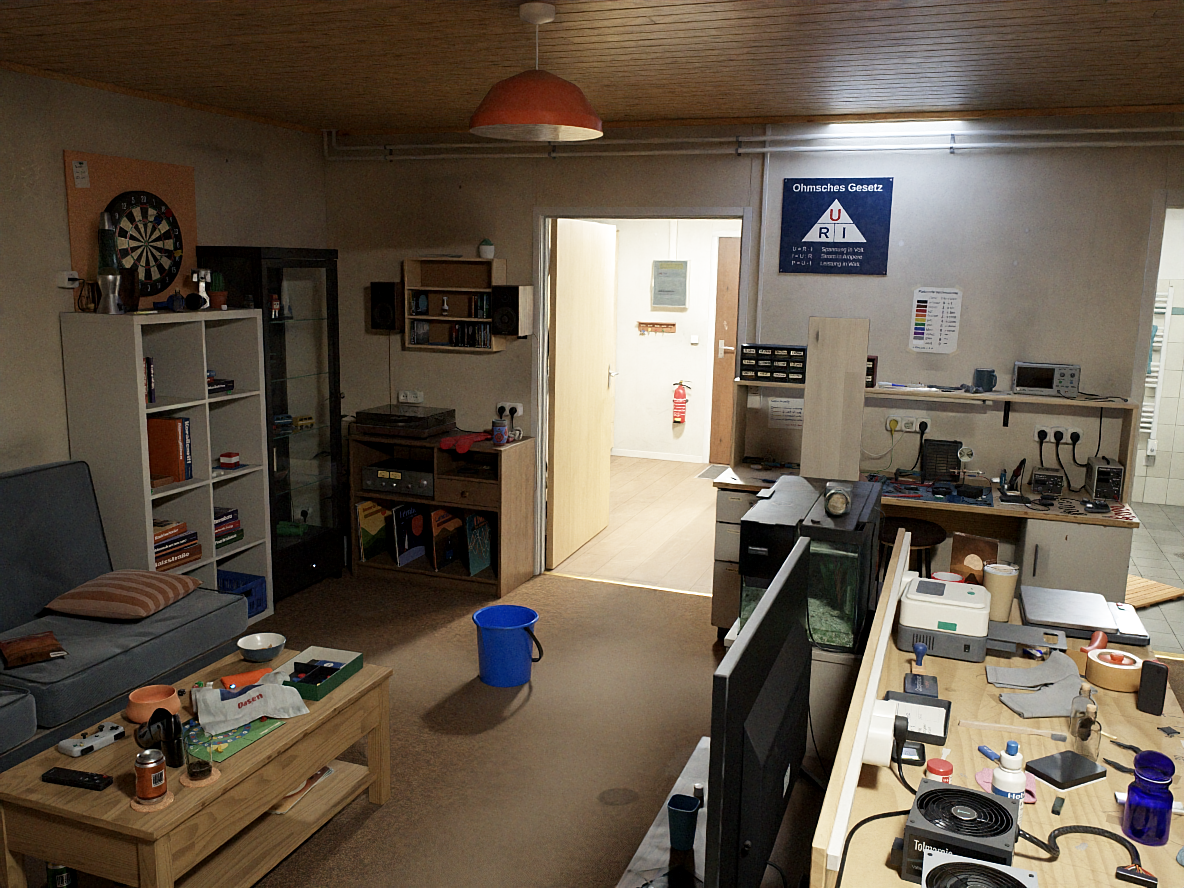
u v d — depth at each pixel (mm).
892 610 2100
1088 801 1649
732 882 1779
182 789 2408
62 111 3972
